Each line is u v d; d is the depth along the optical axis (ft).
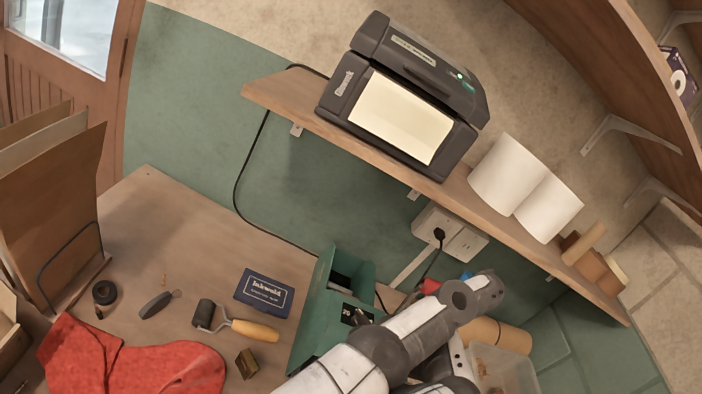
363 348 0.329
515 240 1.124
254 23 1.464
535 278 2.280
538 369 2.157
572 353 1.909
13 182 0.491
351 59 0.846
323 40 1.491
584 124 1.483
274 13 1.424
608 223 1.850
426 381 0.343
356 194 2.033
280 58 1.574
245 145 1.926
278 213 2.217
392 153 1.019
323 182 2.013
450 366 0.338
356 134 0.993
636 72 0.745
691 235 1.216
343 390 0.268
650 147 1.175
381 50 0.831
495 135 1.654
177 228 1.807
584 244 1.293
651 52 0.581
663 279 1.358
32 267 0.722
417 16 1.349
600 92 1.265
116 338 1.059
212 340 1.374
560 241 1.785
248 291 1.690
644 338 1.310
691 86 0.722
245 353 1.252
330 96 0.922
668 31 0.923
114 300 1.195
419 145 0.969
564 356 1.973
